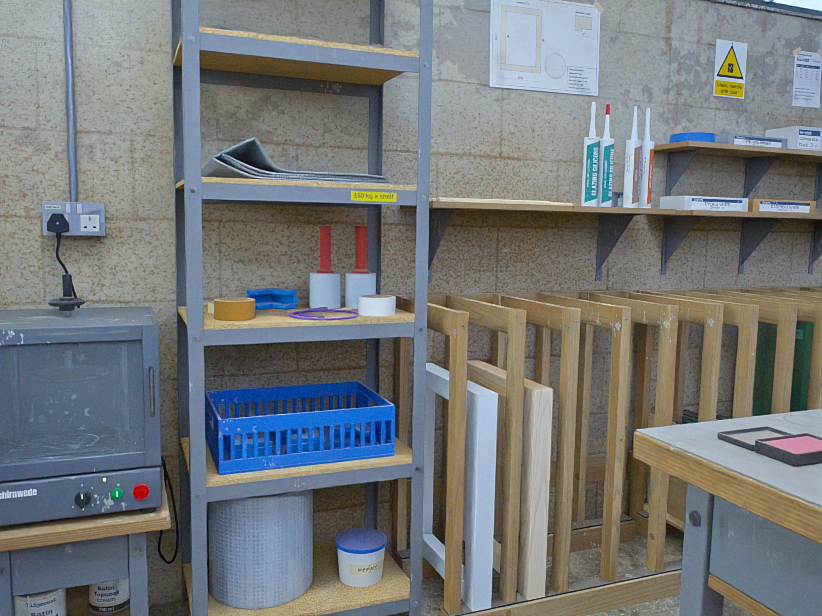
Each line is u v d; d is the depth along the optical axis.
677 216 2.562
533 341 2.477
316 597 1.923
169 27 1.931
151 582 2.076
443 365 2.356
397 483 2.271
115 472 1.599
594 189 2.234
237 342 1.700
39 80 1.830
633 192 2.282
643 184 2.318
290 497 1.862
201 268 1.647
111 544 1.642
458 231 2.322
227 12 1.982
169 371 2.030
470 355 2.389
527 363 2.477
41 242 1.872
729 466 0.821
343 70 1.961
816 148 2.660
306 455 1.834
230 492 1.733
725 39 2.646
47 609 1.646
